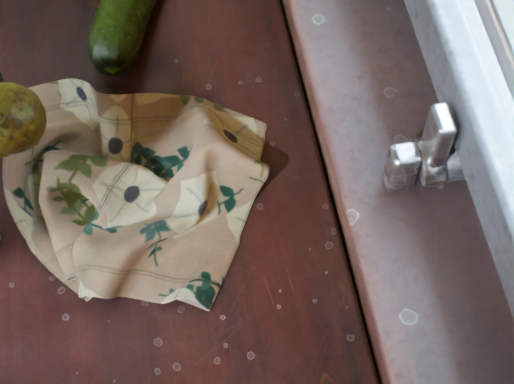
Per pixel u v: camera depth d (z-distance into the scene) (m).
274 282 0.746
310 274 0.749
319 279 0.747
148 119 0.803
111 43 0.808
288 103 0.830
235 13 0.881
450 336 0.351
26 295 0.742
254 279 0.747
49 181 0.741
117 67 0.820
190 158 0.749
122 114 0.766
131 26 0.825
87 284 0.709
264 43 0.863
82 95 0.806
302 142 0.810
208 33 0.869
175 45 0.863
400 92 0.406
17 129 0.672
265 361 0.714
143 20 0.842
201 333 0.725
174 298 0.727
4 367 0.713
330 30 0.422
